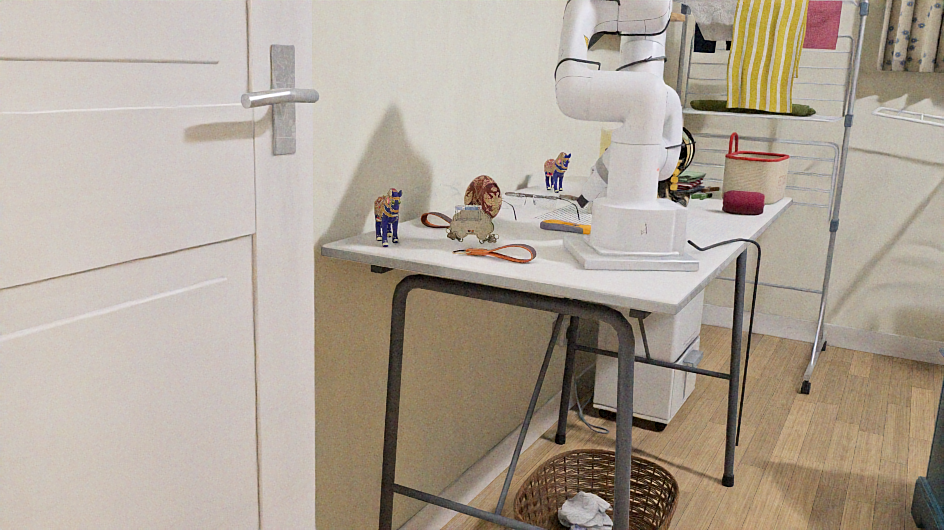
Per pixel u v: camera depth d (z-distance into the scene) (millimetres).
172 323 963
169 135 918
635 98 1311
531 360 2397
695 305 2652
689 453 2444
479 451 2166
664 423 2552
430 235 1527
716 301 3645
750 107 2785
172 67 917
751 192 1850
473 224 1466
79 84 824
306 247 1145
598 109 1329
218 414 1049
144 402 945
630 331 1297
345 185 1490
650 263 1319
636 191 1342
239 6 987
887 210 3266
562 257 1393
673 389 2538
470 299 1995
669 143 1481
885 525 2093
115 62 855
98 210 855
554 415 2600
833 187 3037
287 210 1101
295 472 1196
